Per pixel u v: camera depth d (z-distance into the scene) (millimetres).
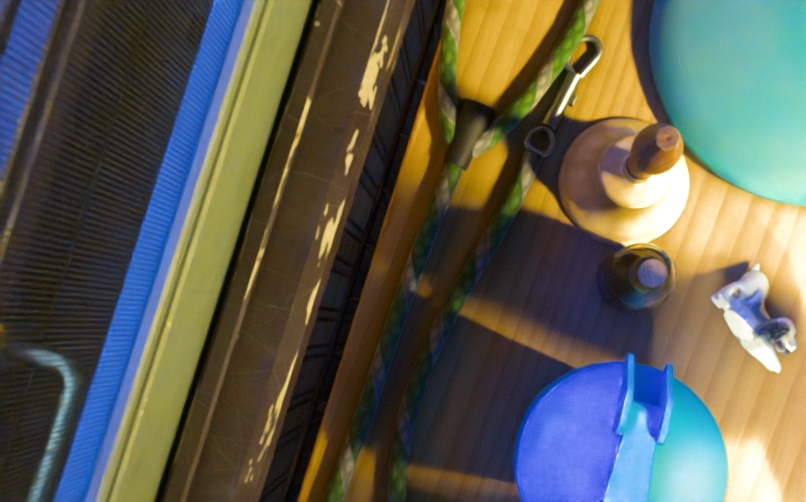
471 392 729
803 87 708
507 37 742
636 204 678
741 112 709
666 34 718
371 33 483
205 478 475
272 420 481
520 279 732
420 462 728
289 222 480
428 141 740
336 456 731
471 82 742
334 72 483
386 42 488
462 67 742
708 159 719
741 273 725
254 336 478
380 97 500
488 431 727
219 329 470
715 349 723
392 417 730
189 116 393
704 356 723
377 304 735
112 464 399
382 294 736
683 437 530
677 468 527
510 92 740
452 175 727
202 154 403
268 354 477
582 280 730
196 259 418
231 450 475
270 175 473
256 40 414
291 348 482
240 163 441
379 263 737
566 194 726
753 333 698
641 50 737
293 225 480
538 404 545
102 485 398
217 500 474
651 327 726
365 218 1148
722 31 713
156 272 402
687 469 528
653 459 525
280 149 473
